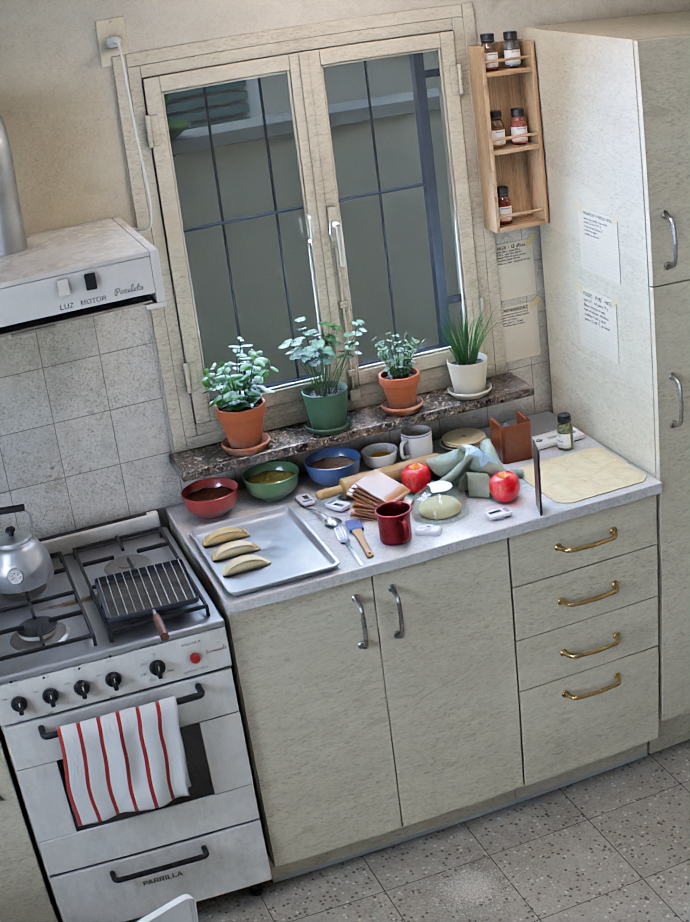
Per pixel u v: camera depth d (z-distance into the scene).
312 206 3.459
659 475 3.412
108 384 3.437
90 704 3.033
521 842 3.519
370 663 3.279
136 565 3.370
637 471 3.457
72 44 3.127
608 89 3.177
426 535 3.268
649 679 3.624
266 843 3.408
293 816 3.350
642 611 3.535
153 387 3.483
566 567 3.396
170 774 3.088
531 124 3.566
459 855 3.501
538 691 3.495
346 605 3.202
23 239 3.075
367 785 3.399
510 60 3.452
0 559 3.206
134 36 3.174
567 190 3.510
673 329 3.284
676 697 3.684
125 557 3.420
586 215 3.443
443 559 3.257
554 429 3.739
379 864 3.505
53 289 2.846
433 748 3.434
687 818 3.508
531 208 3.694
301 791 3.333
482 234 3.663
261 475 3.606
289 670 3.205
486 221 3.640
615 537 3.372
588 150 3.349
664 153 3.118
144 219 3.322
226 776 3.214
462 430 3.782
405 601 3.257
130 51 3.183
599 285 3.475
